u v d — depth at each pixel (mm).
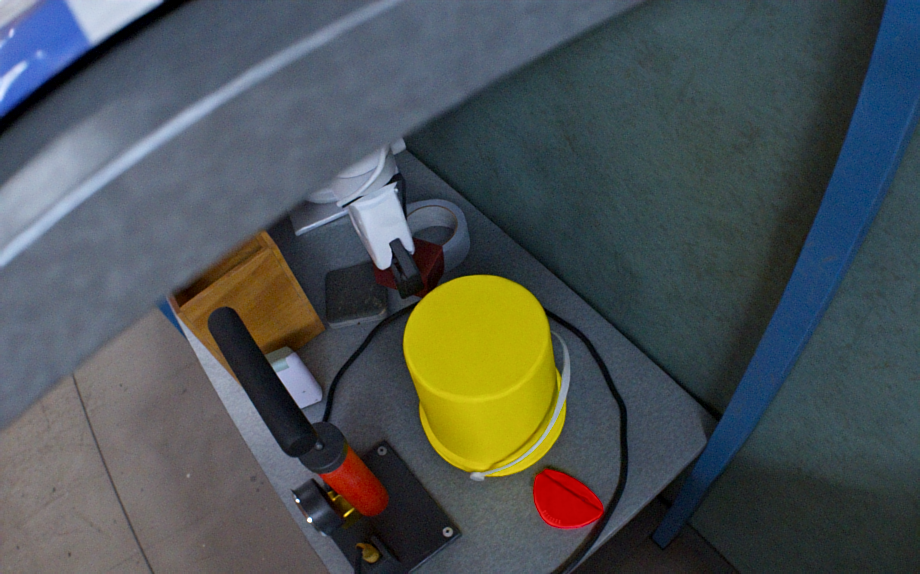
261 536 1298
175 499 1369
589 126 636
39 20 99
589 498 715
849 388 516
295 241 1021
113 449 1465
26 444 1504
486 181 939
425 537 715
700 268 623
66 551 1309
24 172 88
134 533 1326
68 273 88
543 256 936
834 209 369
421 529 721
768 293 550
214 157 95
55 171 86
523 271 924
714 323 659
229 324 494
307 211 1041
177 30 104
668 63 482
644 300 763
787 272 511
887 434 496
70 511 1373
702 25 424
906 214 362
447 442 721
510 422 652
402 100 113
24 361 90
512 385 605
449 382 616
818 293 428
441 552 713
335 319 900
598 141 640
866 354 473
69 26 97
